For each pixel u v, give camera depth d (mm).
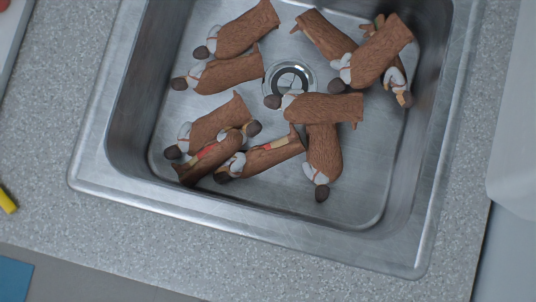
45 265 1707
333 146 943
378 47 918
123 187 810
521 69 388
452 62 820
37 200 814
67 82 839
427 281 778
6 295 1692
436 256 782
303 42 1012
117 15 848
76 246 802
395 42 915
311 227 792
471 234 785
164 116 1001
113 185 811
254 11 979
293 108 903
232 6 1027
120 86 834
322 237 790
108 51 840
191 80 966
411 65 999
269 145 931
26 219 811
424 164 800
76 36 849
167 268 793
